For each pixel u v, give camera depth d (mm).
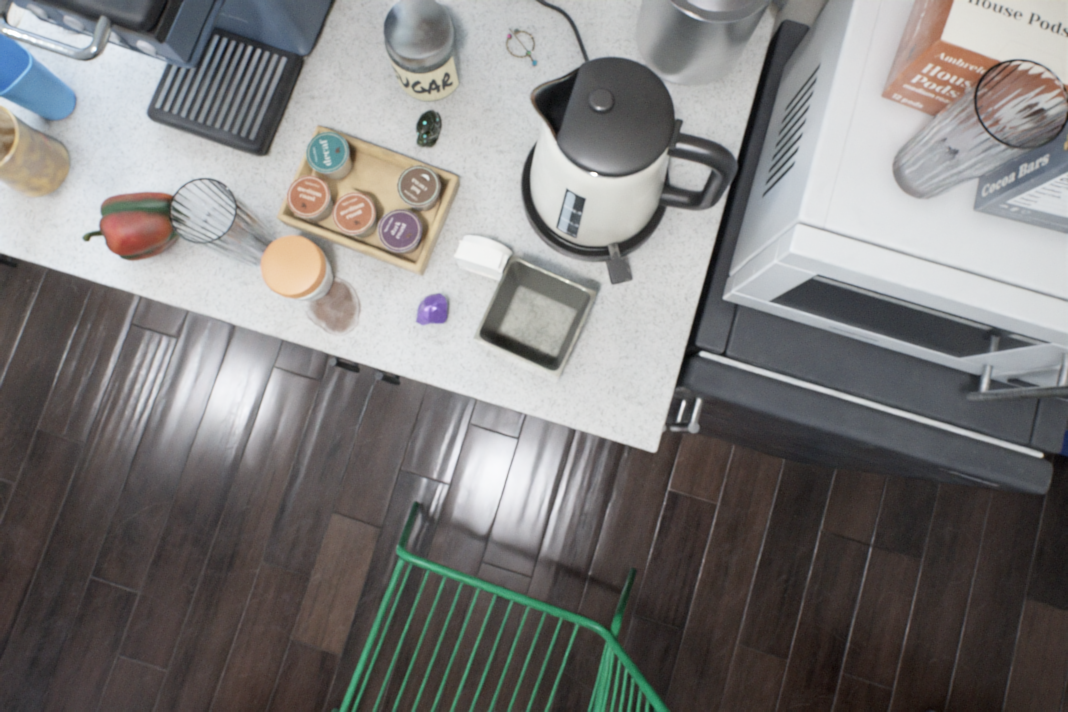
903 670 1671
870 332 846
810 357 904
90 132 890
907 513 1719
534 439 1741
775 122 888
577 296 793
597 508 1719
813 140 686
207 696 1661
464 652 1675
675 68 864
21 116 892
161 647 1676
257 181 882
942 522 1716
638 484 1727
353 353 854
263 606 1688
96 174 882
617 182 674
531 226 867
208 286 864
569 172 684
